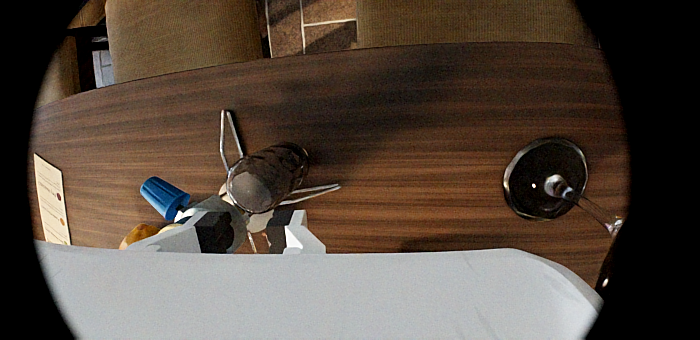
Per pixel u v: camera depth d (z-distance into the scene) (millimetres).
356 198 259
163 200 198
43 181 364
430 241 256
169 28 538
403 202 250
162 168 299
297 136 253
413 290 57
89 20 1027
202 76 256
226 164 240
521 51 194
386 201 253
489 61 201
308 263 67
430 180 239
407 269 63
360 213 263
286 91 243
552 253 233
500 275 59
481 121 216
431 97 219
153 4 527
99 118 300
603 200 209
